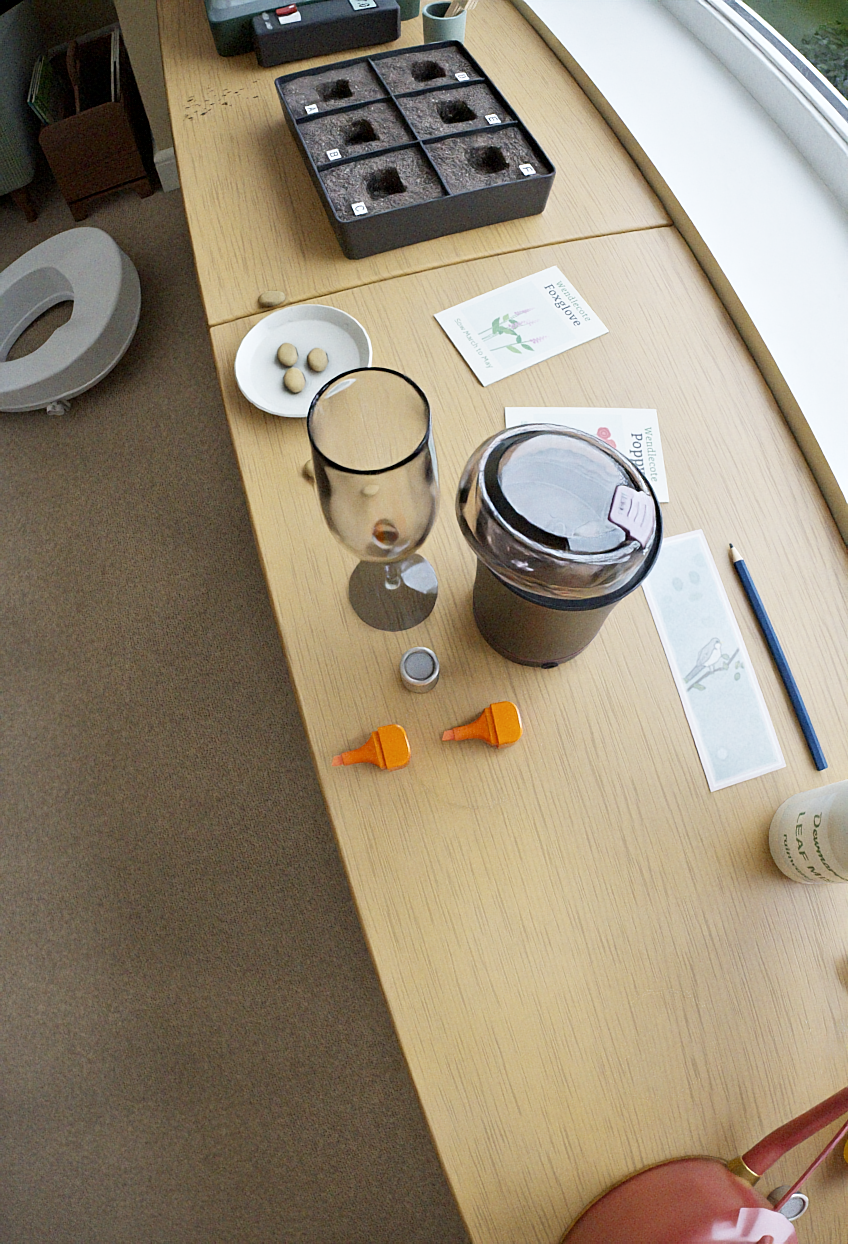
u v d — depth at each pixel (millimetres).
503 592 419
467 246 636
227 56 723
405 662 520
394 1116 1135
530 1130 451
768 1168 410
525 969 481
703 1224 339
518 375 599
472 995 477
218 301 620
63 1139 1101
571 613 407
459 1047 467
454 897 494
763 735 522
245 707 1319
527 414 586
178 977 1194
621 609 547
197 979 1194
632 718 526
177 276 1572
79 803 1271
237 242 639
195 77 716
